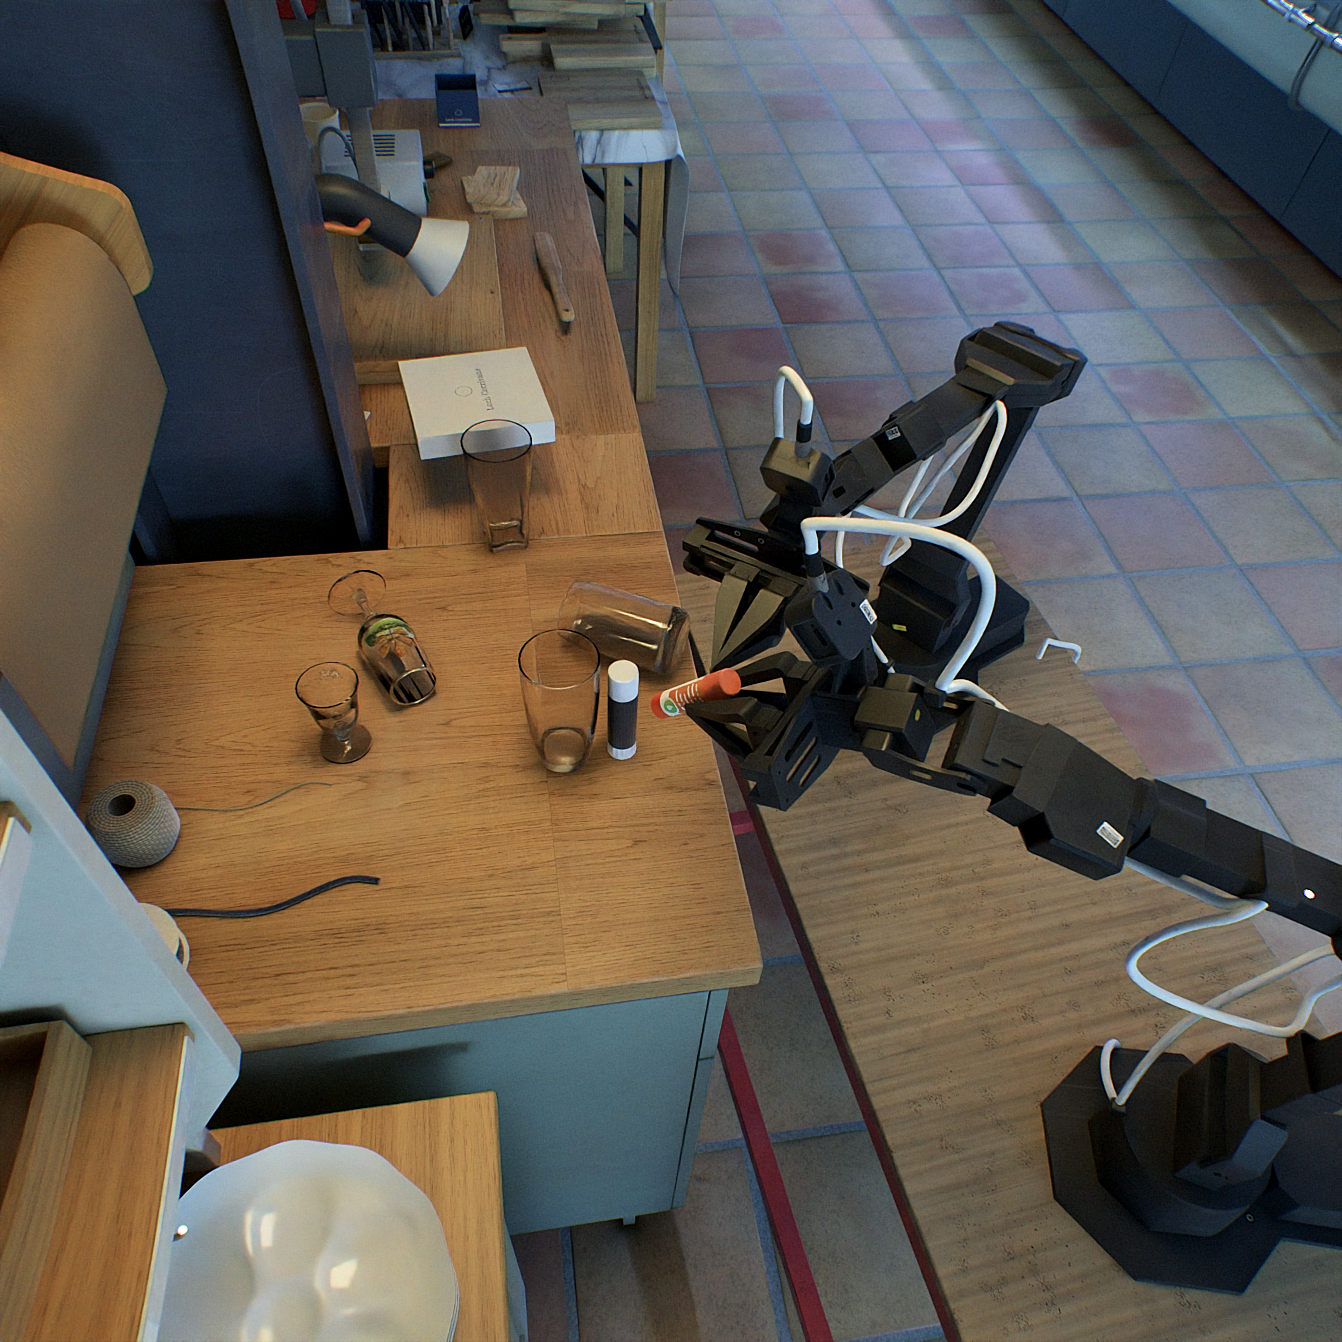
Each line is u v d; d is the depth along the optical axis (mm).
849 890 1133
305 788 1040
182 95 951
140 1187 600
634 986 932
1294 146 3823
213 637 1161
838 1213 1654
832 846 1167
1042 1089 1006
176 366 1148
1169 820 630
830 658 636
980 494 1147
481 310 1584
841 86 4583
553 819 1030
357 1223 823
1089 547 2703
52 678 684
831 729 691
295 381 1185
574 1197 1426
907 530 571
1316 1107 774
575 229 1795
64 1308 563
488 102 2114
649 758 1084
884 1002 1054
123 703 1097
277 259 1076
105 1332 557
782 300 3411
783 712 700
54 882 524
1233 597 2609
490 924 955
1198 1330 885
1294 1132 939
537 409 1245
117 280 878
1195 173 4176
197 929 939
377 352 1499
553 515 1321
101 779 1035
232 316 1115
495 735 1093
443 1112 916
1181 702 2378
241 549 1356
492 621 1198
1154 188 4077
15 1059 630
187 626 1170
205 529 1323
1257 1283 910
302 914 953
